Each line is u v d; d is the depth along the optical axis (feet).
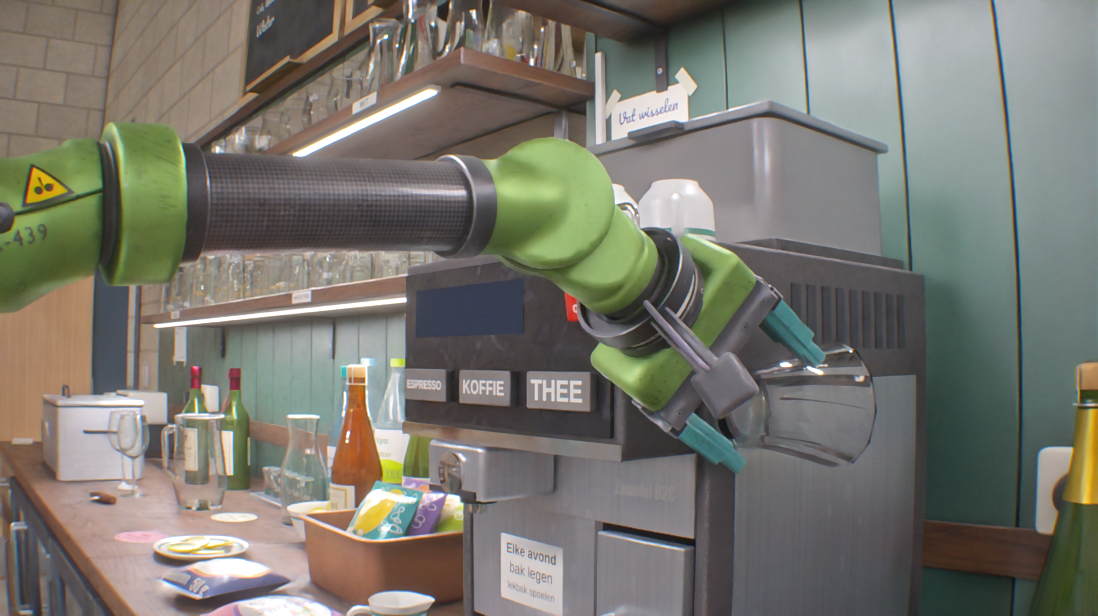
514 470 2.233
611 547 2.105
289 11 7.678
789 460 2.110
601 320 1.541
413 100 4.212
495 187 1.262
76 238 0.886
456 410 2.276
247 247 1.063
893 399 2.467
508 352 2.113
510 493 2.221
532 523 2.417
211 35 9.782
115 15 15.380
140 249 0.930
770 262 2.110
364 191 1.132
